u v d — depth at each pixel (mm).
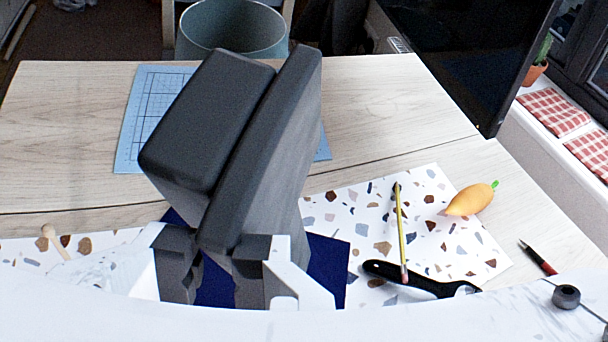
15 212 122
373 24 1314
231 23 832
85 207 192
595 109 912
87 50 882
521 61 465
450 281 358
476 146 634
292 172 114
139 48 1083
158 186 69
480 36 517
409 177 499
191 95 84
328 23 1208
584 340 50
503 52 485
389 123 586
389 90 665
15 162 152
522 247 471
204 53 601
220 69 96
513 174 608
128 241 203
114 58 957
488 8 508
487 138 504
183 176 68
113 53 969
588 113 924
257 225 81
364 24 1350
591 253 506
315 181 415
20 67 222
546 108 852
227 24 824
